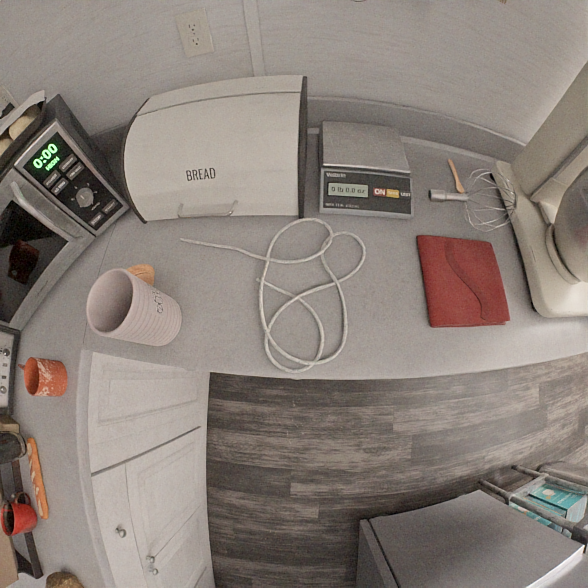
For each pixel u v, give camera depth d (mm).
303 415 1167
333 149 456
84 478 297
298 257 443
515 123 418
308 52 368
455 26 240
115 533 321
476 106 419
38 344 382
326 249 448
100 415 436
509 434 1059
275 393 1205
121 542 322
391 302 414
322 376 376
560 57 177
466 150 546
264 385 1218
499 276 412
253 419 1159
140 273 361
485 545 434
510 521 500
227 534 919
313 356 386
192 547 674
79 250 432
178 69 377
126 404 537
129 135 352
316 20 292
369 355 385
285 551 887
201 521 837
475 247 438
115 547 291
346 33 317
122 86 376
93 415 404
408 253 445
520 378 1174
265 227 465
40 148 215
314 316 403
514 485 923
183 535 656
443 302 398
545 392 1122
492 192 508
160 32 271
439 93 417
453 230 464
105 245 463
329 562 853
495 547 397
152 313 314
